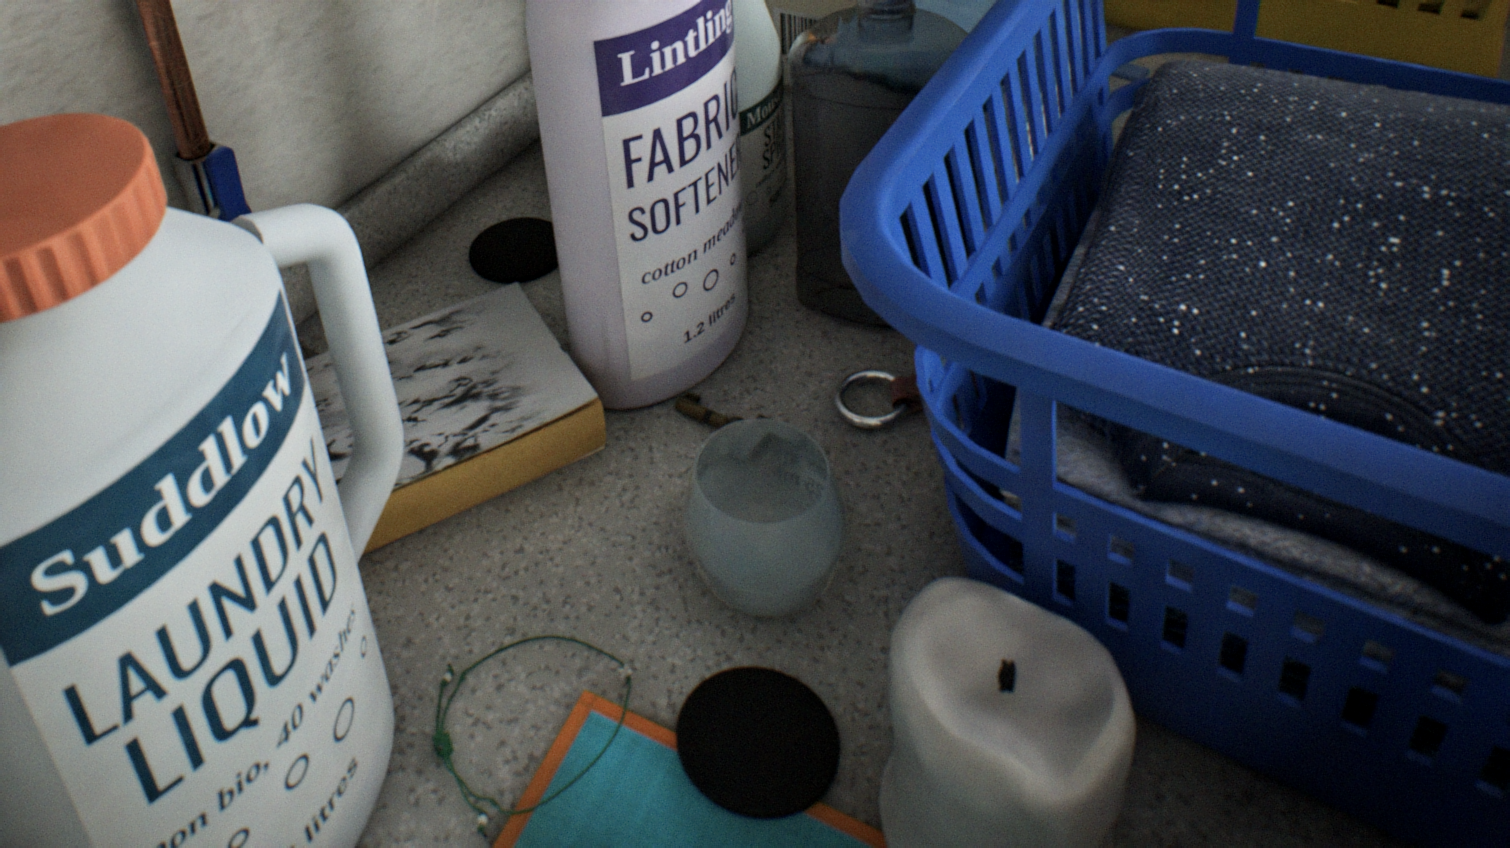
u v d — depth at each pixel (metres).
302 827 0.389
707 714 0.442
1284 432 0.309
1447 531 0.289
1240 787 0.410
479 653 0.483
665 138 0.532
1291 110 0.526
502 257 0.699
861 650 0.468
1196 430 0.318
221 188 0.581
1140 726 0.432
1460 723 0.341
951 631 0.393
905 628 0.391
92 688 0.316
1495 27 0.724
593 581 0.508
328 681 0.393
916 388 0.569
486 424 0.553
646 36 0.507
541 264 0.692
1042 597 0.422
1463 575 0.376
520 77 0.812
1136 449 0.429
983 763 0.352
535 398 0.563
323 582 0.387
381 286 0.697
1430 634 0.331
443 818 0.428
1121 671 0.420
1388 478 0.294
